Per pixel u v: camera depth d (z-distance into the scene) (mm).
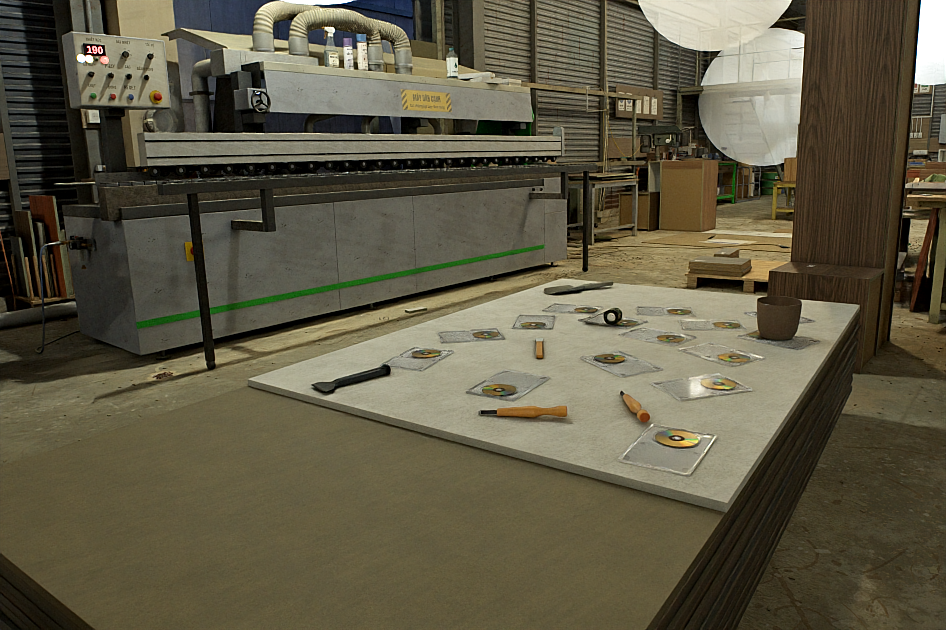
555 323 2284
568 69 9945
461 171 4511
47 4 4847
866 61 3048
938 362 3125
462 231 5130
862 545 1686
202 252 3217
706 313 2367
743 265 4915
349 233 4317
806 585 1538
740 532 1202
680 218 8846
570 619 840
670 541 1004
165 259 3436
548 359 1878
